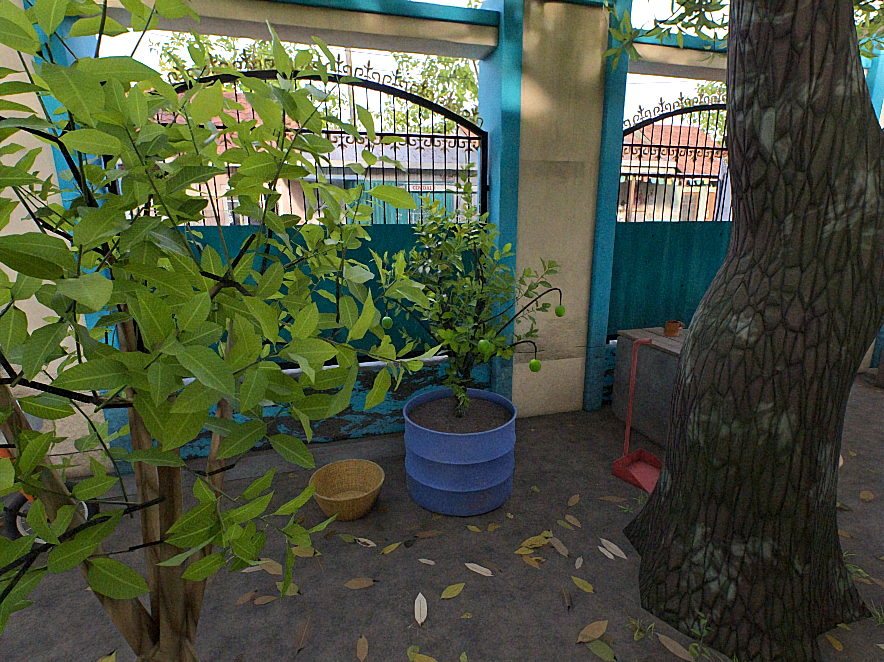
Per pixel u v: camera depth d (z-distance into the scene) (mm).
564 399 3225
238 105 1498
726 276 1500
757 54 1261
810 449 1346
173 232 713
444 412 2331
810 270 1331
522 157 2748
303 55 1147
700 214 15200
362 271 1062
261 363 1488
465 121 2716
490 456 2086
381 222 12470
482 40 2556
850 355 1313
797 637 1391
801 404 1329
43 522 759
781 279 1367
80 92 516
